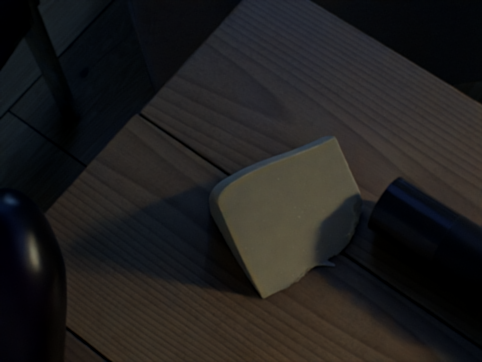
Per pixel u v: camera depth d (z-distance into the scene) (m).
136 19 1.380
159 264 0.984
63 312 0.875
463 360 0.930
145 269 0.983
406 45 1.475
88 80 1.988
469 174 0.996
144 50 1.440
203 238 0.991
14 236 0.844
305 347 0.944
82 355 0.956
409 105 1.028
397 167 1.004
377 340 0.942
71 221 1.007
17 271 0.840
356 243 0.978
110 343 0.958
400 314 0.949
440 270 0.932
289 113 1.034
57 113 1.966
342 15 1.401
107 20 2.036
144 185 1.015
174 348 0.952
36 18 1.689
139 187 1.015
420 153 1.008
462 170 0.998
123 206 1.009
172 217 1.001
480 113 1.019
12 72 2.008
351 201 0.965
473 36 1.471
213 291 0.970
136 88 1.974
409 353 0.935
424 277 0.961
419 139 1.013
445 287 0.956
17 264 0.840
